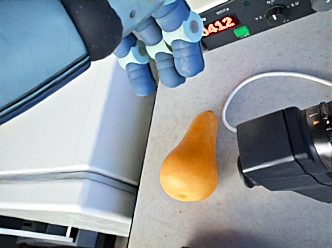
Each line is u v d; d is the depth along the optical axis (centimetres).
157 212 40.6
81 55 7.7
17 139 63.9
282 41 39.6
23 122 65.4
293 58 37.7
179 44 12.4
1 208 59.7
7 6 6.9
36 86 7.3
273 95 37.3
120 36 8.3
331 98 33.1
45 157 54.8
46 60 7.2
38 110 63.6
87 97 54.6
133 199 53.5
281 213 31.5
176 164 33.1
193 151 34.0
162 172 34.4
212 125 37.8
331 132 17.9
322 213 29.4
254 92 39.0
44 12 7.1
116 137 52.1
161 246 38.3
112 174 50.5
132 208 53.0
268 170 20.0
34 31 6.9
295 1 35.8
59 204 47.9
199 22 12.6
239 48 43.4
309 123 18.9
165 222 39.3
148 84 14.7
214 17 39.1
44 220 84.2
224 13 38.4
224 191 36.1
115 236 140.9
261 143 20.0
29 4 7.1
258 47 41.5
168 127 45.5
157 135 46.2
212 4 38.0
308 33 37.9
